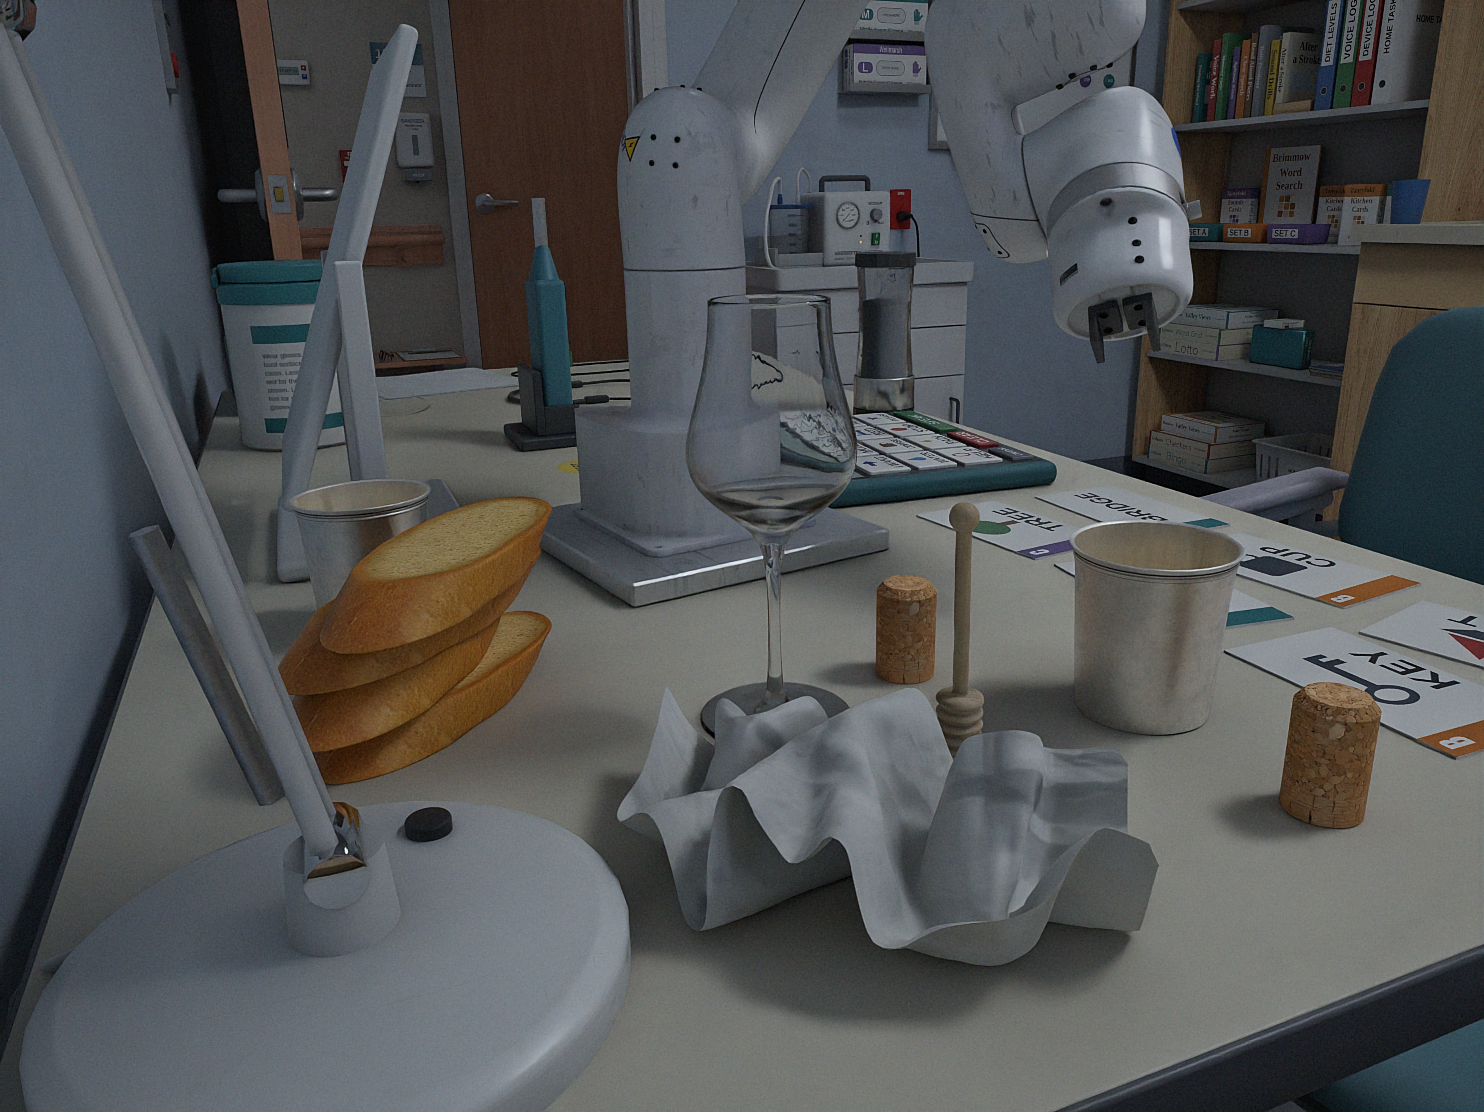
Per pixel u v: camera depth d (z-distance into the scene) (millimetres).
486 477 972
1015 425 3640
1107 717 488
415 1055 281
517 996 302
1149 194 591
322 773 456
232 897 346
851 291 2704
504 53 4526
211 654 291
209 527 277
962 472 877
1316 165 3225
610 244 4905
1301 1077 319
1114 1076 294
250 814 432
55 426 589
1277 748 467
